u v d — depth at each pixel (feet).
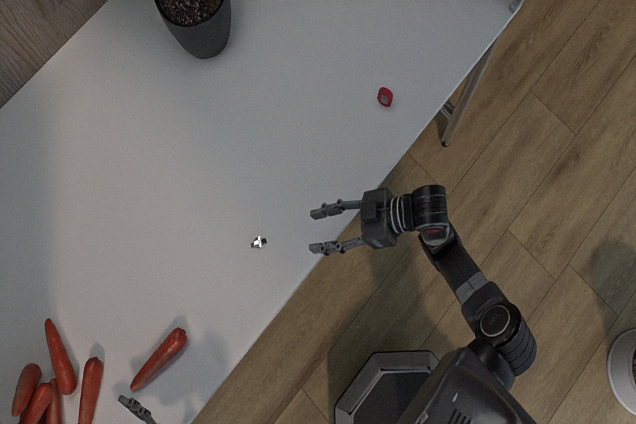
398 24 4.673
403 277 6.880
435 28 4.662
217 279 4.171
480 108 7.410
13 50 4.278
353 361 6.644
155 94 4.535
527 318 6.751
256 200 4.316
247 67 4.587
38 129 4.469
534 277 6.869
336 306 6.800
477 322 3.616
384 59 4.597
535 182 7.160
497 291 3.651
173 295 4.145
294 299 6.824
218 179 4.358
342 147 4.415
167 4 4.084
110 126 4.471
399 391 5.740
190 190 4.339
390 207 3.578
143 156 4.408
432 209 3.424
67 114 4.498
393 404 5.710
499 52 7.605
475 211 7.074
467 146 7.283
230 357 4.035
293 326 6.746
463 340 6.694
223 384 6.591
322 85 4.544
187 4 4.086
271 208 4.300
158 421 3.934
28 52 4.404
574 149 7.264
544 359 6.635
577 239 6.979
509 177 7.178
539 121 7.360
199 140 4.437
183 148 4.422
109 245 4.239
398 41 4.635
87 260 4.212
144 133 4.455
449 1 4.722
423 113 4.480
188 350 4.049
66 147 4.431
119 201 4.321
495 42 5.088
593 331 6.709
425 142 7.300
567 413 6.489
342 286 6.858
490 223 7.035
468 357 3.241
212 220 4.280
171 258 4.212
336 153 4.403
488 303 3.641
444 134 7.033
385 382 5.762
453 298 6.814
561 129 7.331
